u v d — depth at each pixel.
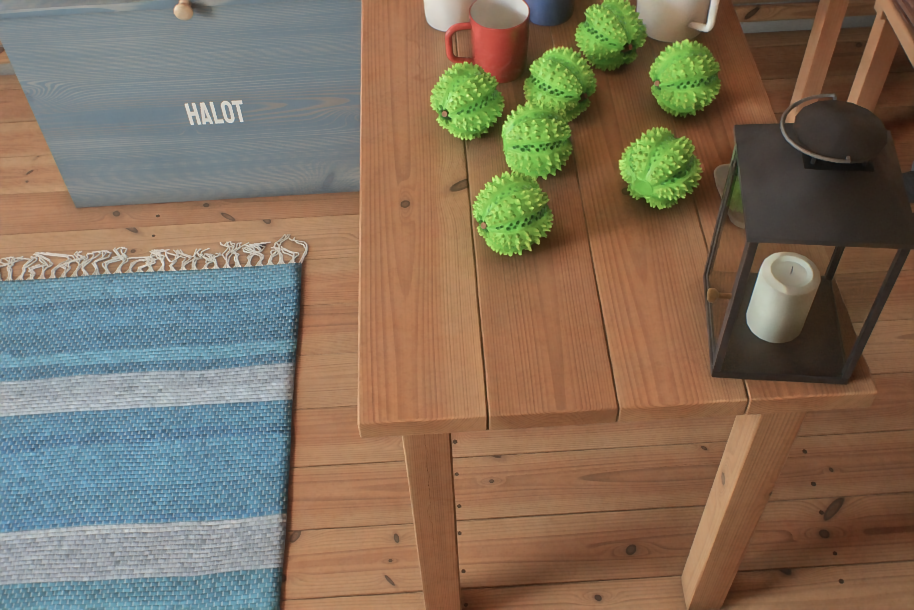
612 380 1.076
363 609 1.612
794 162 0.903
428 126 1.333
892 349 1.897
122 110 1.989
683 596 1.611
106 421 1.838
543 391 1.070
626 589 1.621
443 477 1.227
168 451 1.795
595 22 1.336
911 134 2.260
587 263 1.178
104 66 1.905
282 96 1.983
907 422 1.798
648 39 1.436
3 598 1.632
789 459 1.759
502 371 1.087
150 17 1.828
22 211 2.187
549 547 1.670
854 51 2.446
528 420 1.063
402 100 1.367
